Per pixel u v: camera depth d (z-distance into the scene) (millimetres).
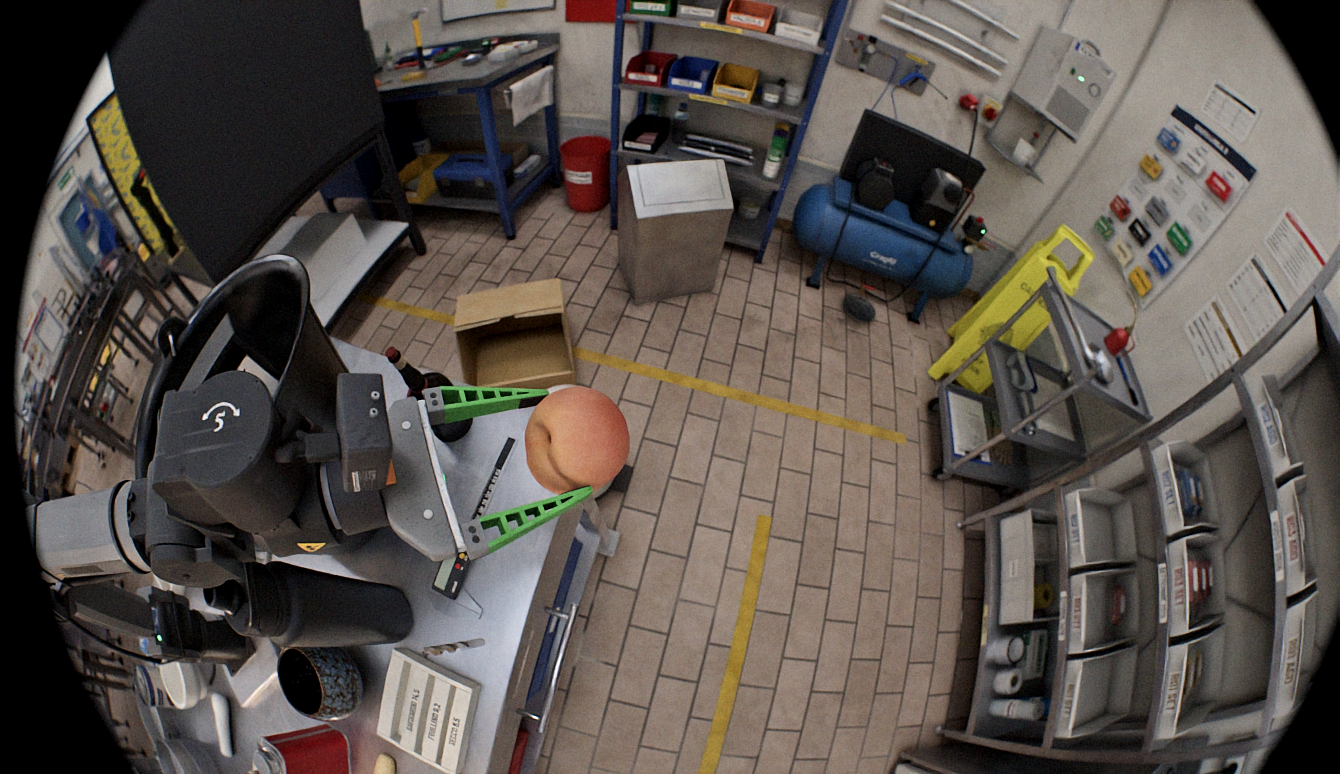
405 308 1526
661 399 1478
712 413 1478
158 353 800
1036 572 1065
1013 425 1013
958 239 1556
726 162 1586
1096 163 1025
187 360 182
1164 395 719
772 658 1060
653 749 864
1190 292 594
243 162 506
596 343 1565
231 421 84
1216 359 482
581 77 1533
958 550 1307
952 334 1904
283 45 395
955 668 1053
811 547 1266
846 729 936
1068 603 688
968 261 1597
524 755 614
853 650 1089
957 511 1394
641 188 1273
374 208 1721
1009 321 1120
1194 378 582
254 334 266
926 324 1927
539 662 675
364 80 830
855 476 1423
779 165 1502
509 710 322
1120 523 792
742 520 1288
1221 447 432
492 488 418
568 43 1366
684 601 1129
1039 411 905
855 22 1075
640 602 1109
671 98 1592
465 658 318
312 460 117
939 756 766
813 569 1227
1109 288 1034
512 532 206
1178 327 662
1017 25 771
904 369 1733
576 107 1690
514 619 353
